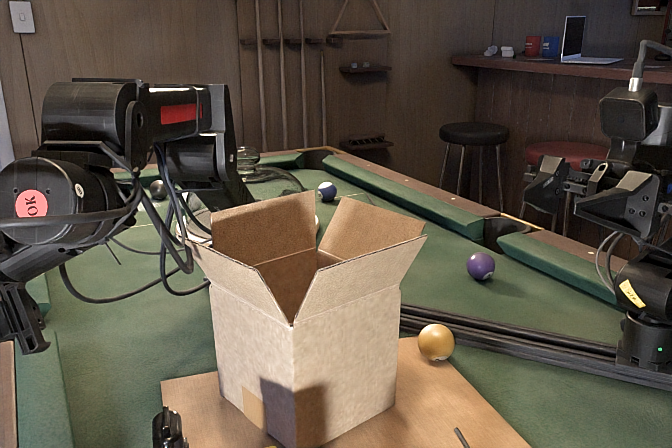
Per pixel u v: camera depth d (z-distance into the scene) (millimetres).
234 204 855
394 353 718
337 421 682
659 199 576
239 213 712
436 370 821
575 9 3719
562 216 3083
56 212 428
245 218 720
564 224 2476
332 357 649
